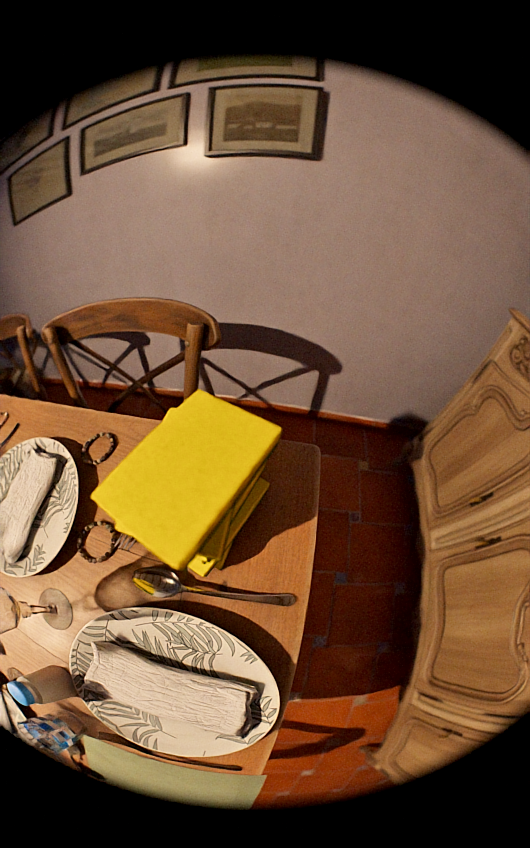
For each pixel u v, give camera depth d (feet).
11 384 5.003
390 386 3.617
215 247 2.247
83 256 2.259
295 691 1.822
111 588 0.777
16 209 1.148
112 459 1.161
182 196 1.669
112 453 1.182
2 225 1.284
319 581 2.894
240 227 2.007
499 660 0.552
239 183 1.532
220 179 1.492
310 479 1.163
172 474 0.561
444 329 2.512
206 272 2.546
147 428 1.295
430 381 3.317
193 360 1.548
